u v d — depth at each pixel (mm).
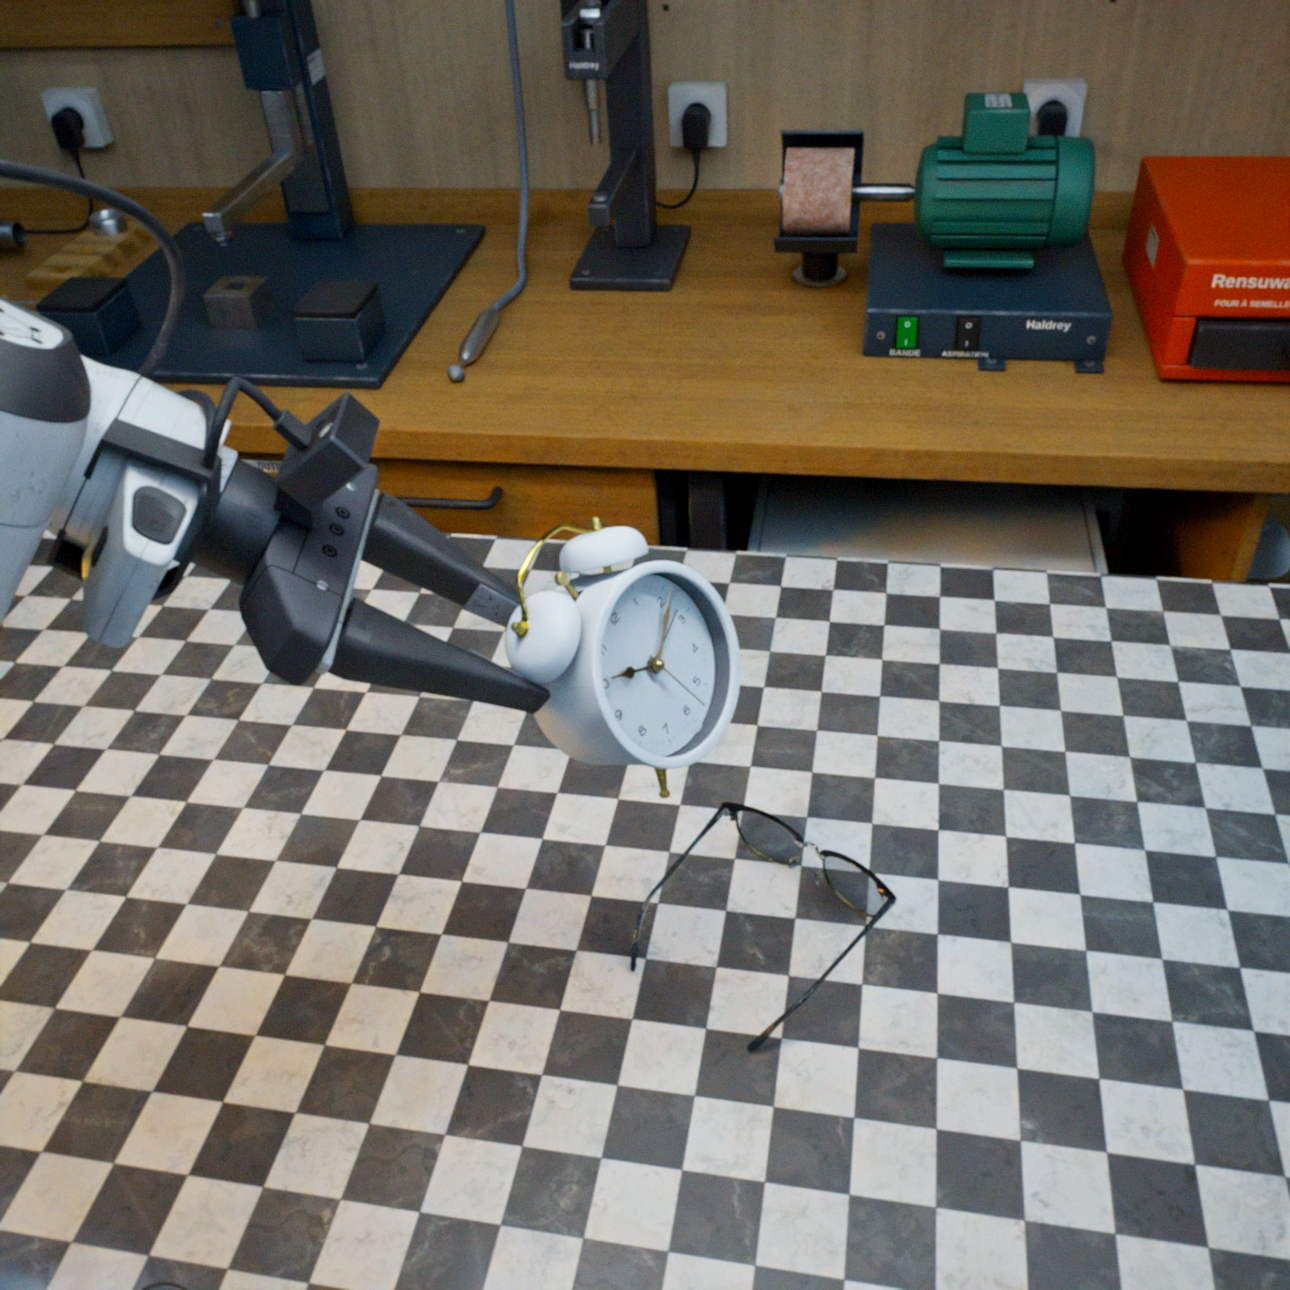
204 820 995
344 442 587
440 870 942
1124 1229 708
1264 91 1664
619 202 1600
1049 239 1485
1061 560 1551
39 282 1789
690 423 1417
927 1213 721
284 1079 811
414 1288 703
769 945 873
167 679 1135
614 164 1650
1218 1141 746
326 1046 828
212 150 1949
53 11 1835
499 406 1472
